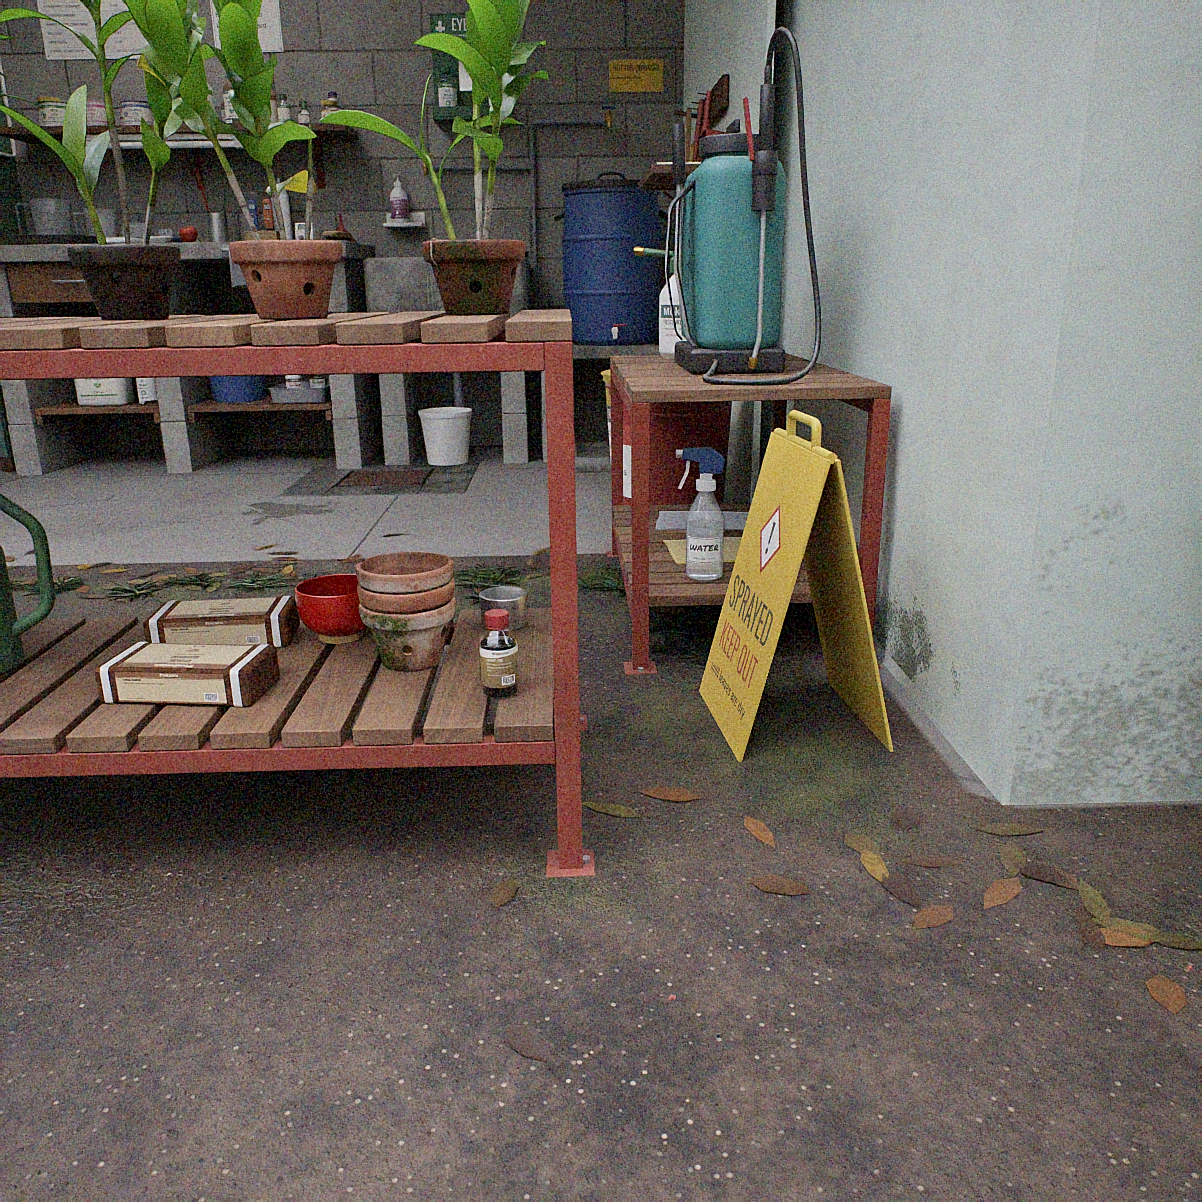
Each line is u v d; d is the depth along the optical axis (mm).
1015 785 1368
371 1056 944
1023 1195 792
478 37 1217
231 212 4194
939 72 1545
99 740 1170
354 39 4012
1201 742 1357
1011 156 1305
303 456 4305
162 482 3771
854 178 2007
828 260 2218
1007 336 1328
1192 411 1219
